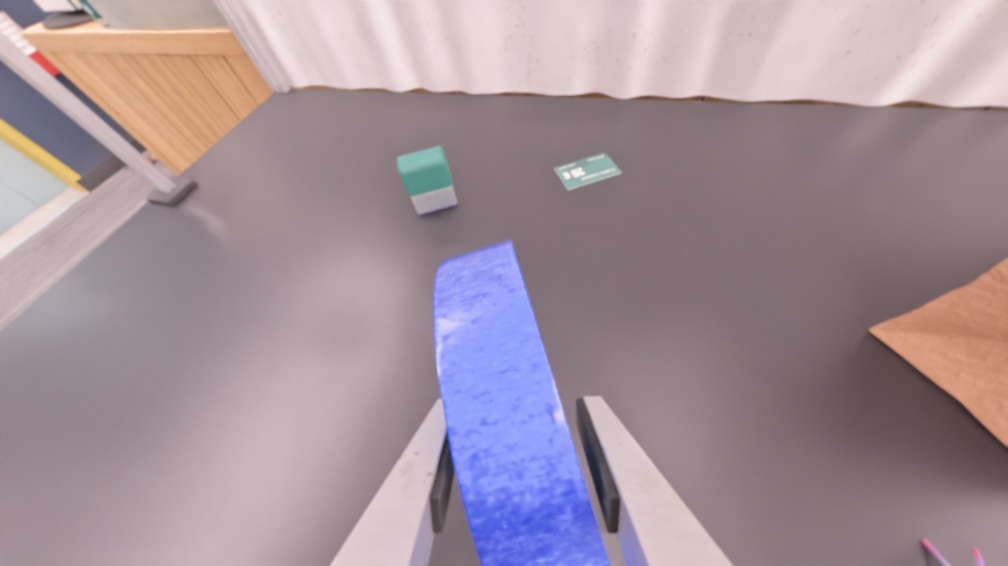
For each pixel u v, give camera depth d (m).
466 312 0.084
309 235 0.527
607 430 0.080
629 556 0.059
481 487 0.068
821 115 0.530
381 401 0.367
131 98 1.290
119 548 0.321
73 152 2.182
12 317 1.718
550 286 0.421
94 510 0.343
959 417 0.295
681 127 0.557
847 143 0.490
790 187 0.459
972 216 0.400
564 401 0.343
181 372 0.419
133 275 0.527
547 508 0.066
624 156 0.536
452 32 0.623
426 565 0.061
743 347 0.350
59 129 2.110
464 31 0.610
